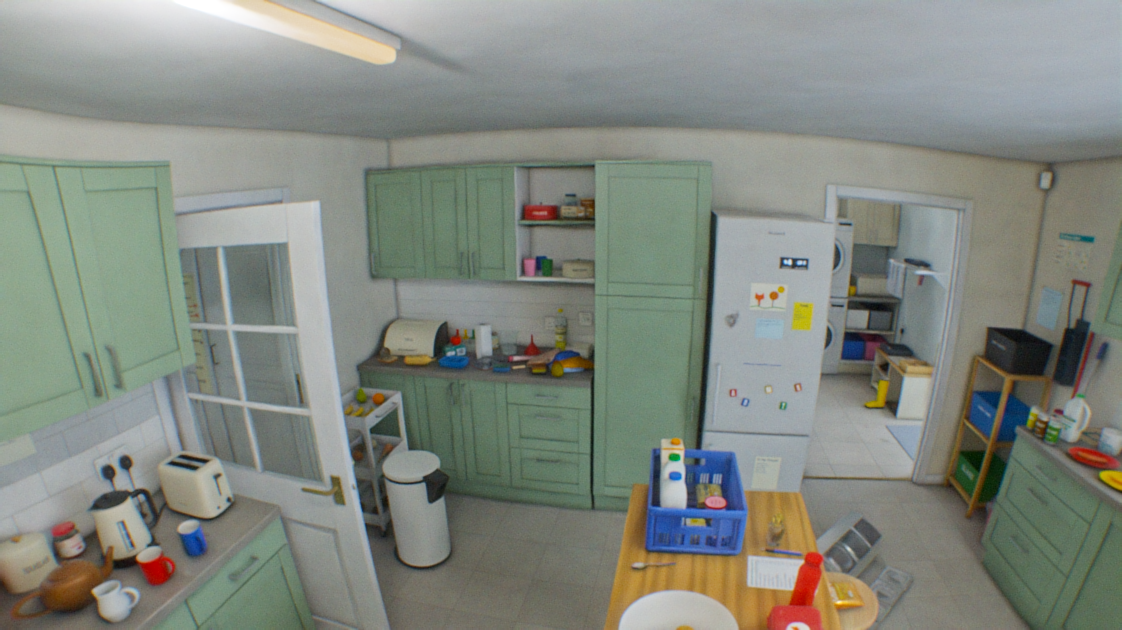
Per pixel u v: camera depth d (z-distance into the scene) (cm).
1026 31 78.4
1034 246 287.6
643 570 154.5
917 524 302.5
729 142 312.9
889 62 113.1
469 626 241.7
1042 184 271.5
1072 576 181.2
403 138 349.0
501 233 323.7
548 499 346.5
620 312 297.5
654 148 322.6
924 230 474.6
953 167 287.0
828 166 304.9
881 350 514.9
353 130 282.0
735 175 318.0
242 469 190.1
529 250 351.9
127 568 135.6
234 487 193.6
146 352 147.6
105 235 129.1
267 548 174.4
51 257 113.8
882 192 300.9
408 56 127.1
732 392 286.8
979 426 306.1
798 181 311.4
